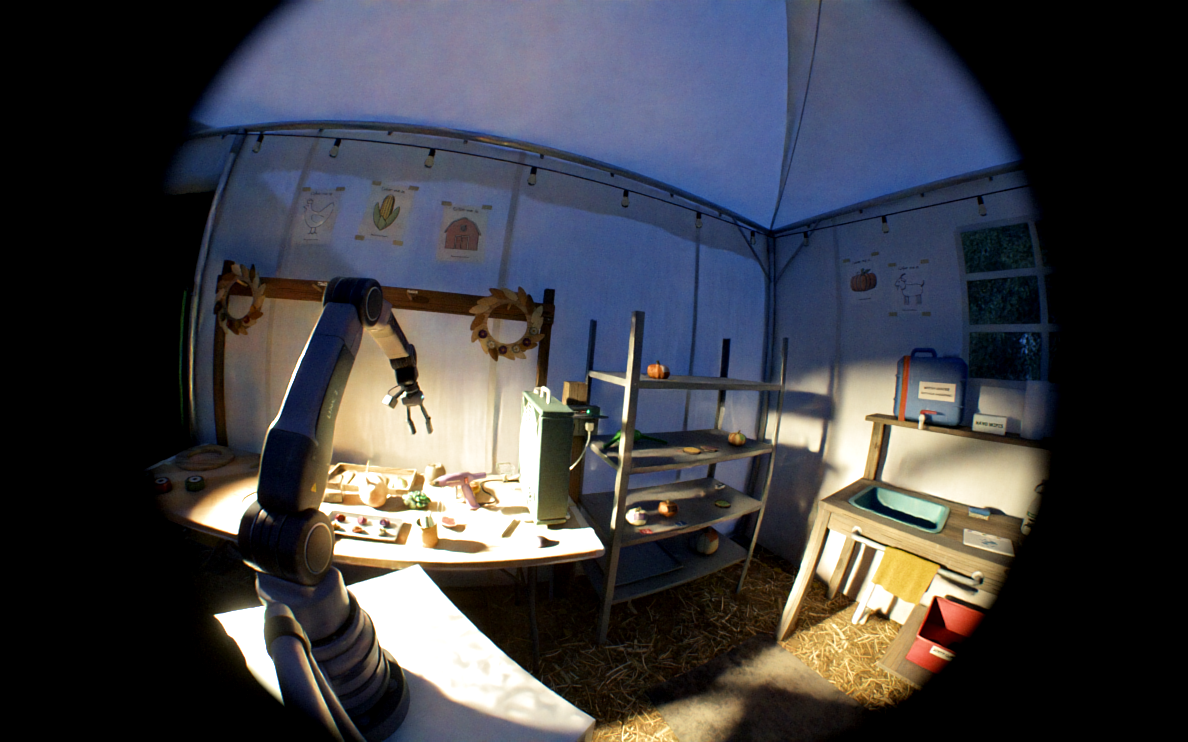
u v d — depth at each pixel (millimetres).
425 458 1224
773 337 1966
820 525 959
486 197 1303
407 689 257
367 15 534
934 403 829
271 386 933
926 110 607
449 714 245
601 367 1532
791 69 872
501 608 1177
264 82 578
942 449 871
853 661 670
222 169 725
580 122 1208
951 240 860
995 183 581
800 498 1608
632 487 1621
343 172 1029
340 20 506
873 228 1280
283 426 247
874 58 585
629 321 1588
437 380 1250
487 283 1322
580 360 1491
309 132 923
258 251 884
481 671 349
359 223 1082
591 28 761
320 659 163
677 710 649
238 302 853
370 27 584
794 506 1635
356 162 1048
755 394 1970
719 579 1481
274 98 681
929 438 944
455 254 1253
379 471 1059
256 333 900
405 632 389
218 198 720
